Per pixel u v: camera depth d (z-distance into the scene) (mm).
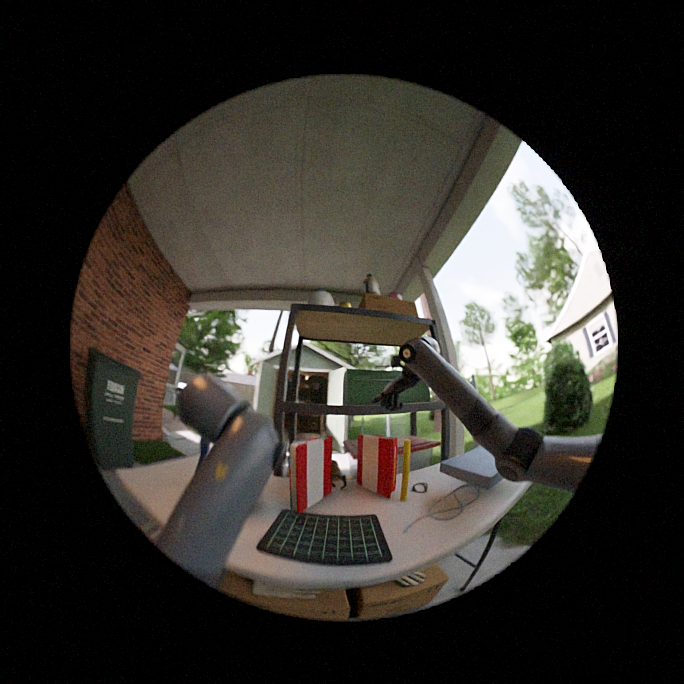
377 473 387
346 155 580
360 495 352
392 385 432
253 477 89
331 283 2028
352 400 700
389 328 908
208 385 124
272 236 1294
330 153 561
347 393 727
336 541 147
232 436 102
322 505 290
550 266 6544
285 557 84
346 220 1182
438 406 644
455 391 243
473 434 204
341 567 76
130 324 678
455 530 110
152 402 1029
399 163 596
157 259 895
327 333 990
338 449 3036
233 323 11203
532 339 12942
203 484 57
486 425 184
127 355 647
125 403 365
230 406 122
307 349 4403
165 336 1385
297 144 450
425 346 310
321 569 69
